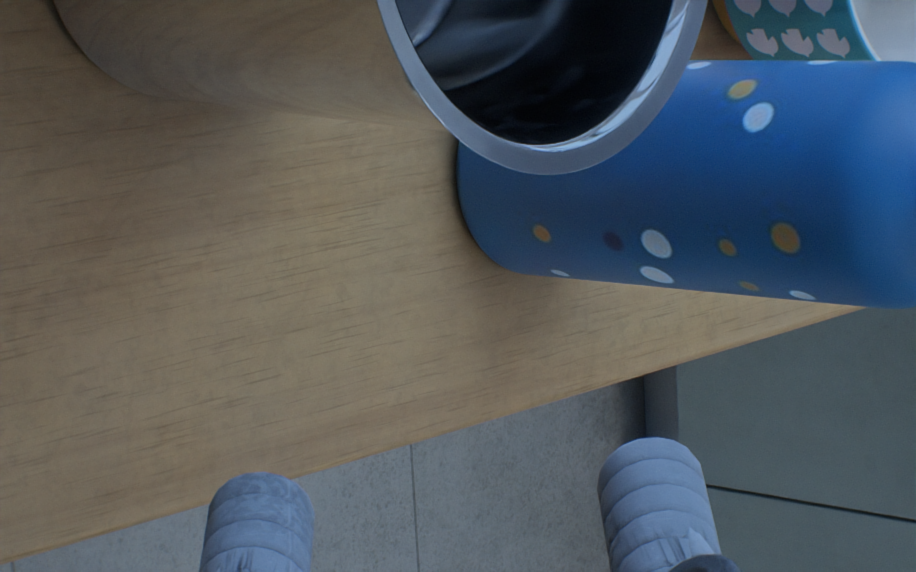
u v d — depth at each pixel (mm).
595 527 2167
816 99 563
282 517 297
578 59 513
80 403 554
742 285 595
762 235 571
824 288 572
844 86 561
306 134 605
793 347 1973
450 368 657
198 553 1780
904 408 1896
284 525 297
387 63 451
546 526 2110
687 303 743
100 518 562
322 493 1880
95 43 531
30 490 544
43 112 538
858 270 557
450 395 658
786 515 2011
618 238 610
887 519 1929
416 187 640
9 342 536
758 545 2041
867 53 689
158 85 535
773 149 565
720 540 2074
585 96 500
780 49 715
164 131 567
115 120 555
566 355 697
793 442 1991
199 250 580
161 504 577
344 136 616
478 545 2038
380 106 473
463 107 516
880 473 1926
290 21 464
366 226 626
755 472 2029
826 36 694
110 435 562
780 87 575
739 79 588
